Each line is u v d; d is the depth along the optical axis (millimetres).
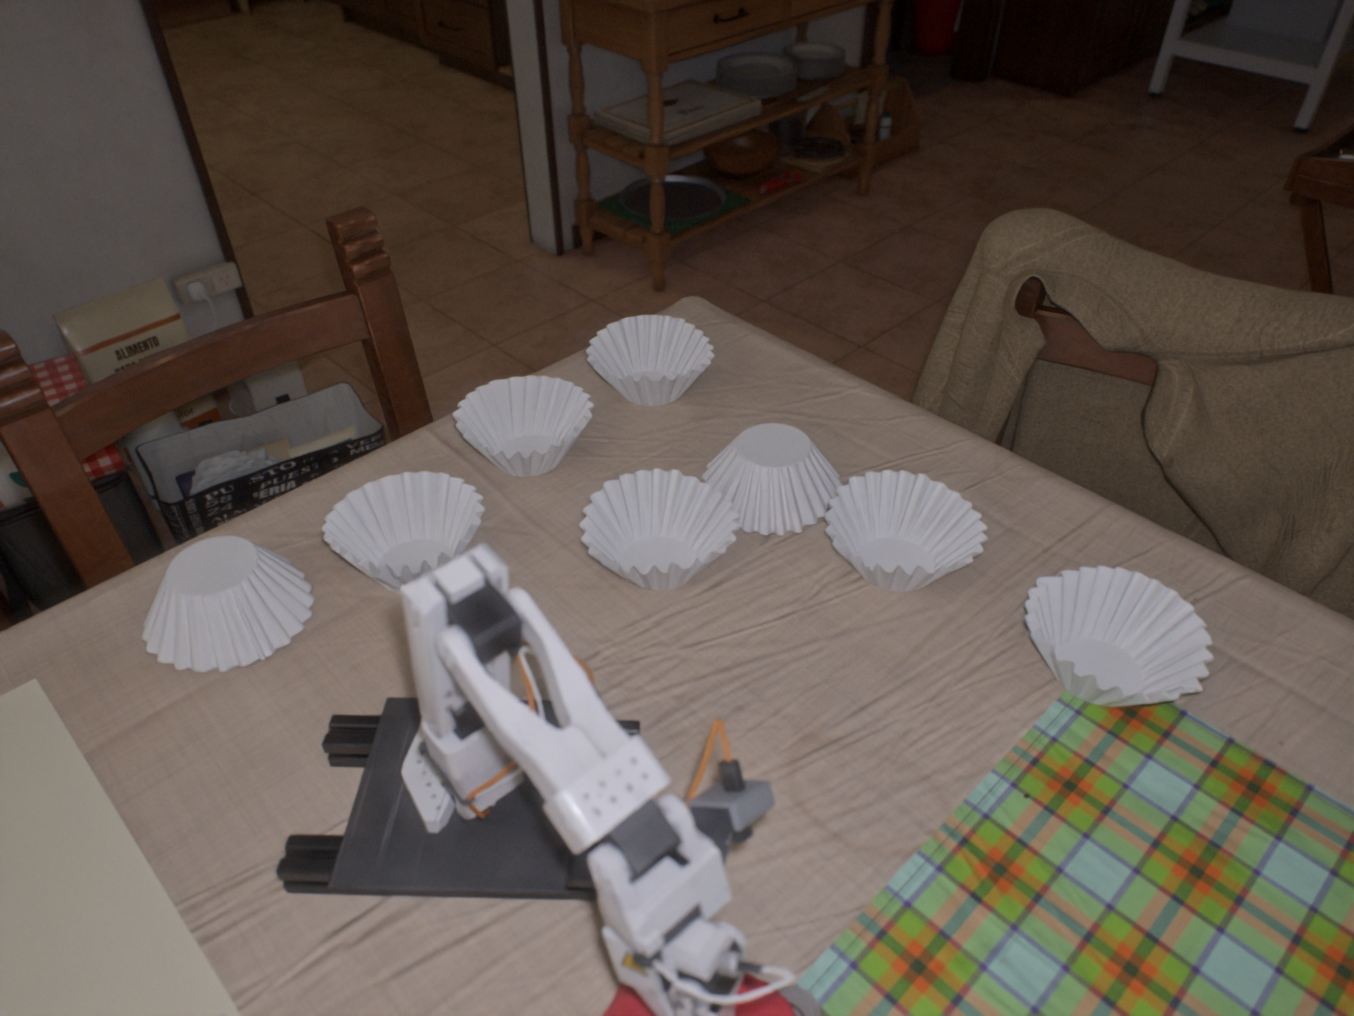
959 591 908
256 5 5381
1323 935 660
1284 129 3884
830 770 762
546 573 928
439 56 4557
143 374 1008
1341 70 4433
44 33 1904
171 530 1938
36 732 792
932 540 942
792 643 861
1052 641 843
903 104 3695
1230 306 952
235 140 3856
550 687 517
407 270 3022
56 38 1922
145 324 2180
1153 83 4150
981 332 1095
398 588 888
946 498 926
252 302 2876
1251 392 981
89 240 2132
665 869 495
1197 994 632
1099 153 3706
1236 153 3698
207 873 700
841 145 3262
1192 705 807
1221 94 4199
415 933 666
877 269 3010
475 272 3010
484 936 664
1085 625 858
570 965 649
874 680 829
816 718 800
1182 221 3255
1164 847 710
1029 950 654
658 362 1190
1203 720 795
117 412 998
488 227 3249
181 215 2242
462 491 940
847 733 788
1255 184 3480
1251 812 731
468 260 3071
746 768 764
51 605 1899
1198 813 731
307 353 1124
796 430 994
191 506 1864
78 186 2069
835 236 3184
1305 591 995
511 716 487
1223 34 4058
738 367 1197
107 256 2173
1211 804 736
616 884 464
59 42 1928
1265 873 694
